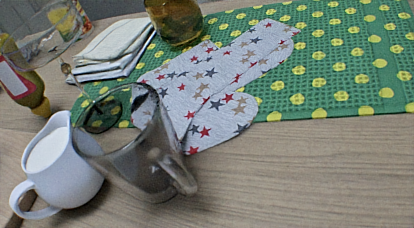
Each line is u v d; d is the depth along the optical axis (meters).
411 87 0.318
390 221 0.238
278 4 0.519
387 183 0.261
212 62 0.452
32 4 2.442
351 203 0.262
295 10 0.491
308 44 0.423
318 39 0.424
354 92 0.341
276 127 0.348
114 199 0.350
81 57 0.584
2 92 0.668
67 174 0.313
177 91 0.435
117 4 2.145
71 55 0.658
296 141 0.327
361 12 0.436
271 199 0.291
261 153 0.331
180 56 0.498
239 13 0.538
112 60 0.546
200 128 0.376
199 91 0.414
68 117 0.332
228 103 0.390
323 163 0.299
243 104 0.381
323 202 0.272
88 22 0.699
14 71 0.440
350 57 0.380
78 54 0.608
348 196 0.267
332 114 0.331
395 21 0.399
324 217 0.262
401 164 0.268
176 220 0.308
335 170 0.289
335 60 0.385
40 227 0.354
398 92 0.320
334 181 0.282
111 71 0.525
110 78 0.528
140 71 0.511
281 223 0.272
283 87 0.382
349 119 0.323
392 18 0.405
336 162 0.294
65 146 0.315
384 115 0.310
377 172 0.272
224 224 0.289
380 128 0.302
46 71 0.650
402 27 0.386
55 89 0.578
